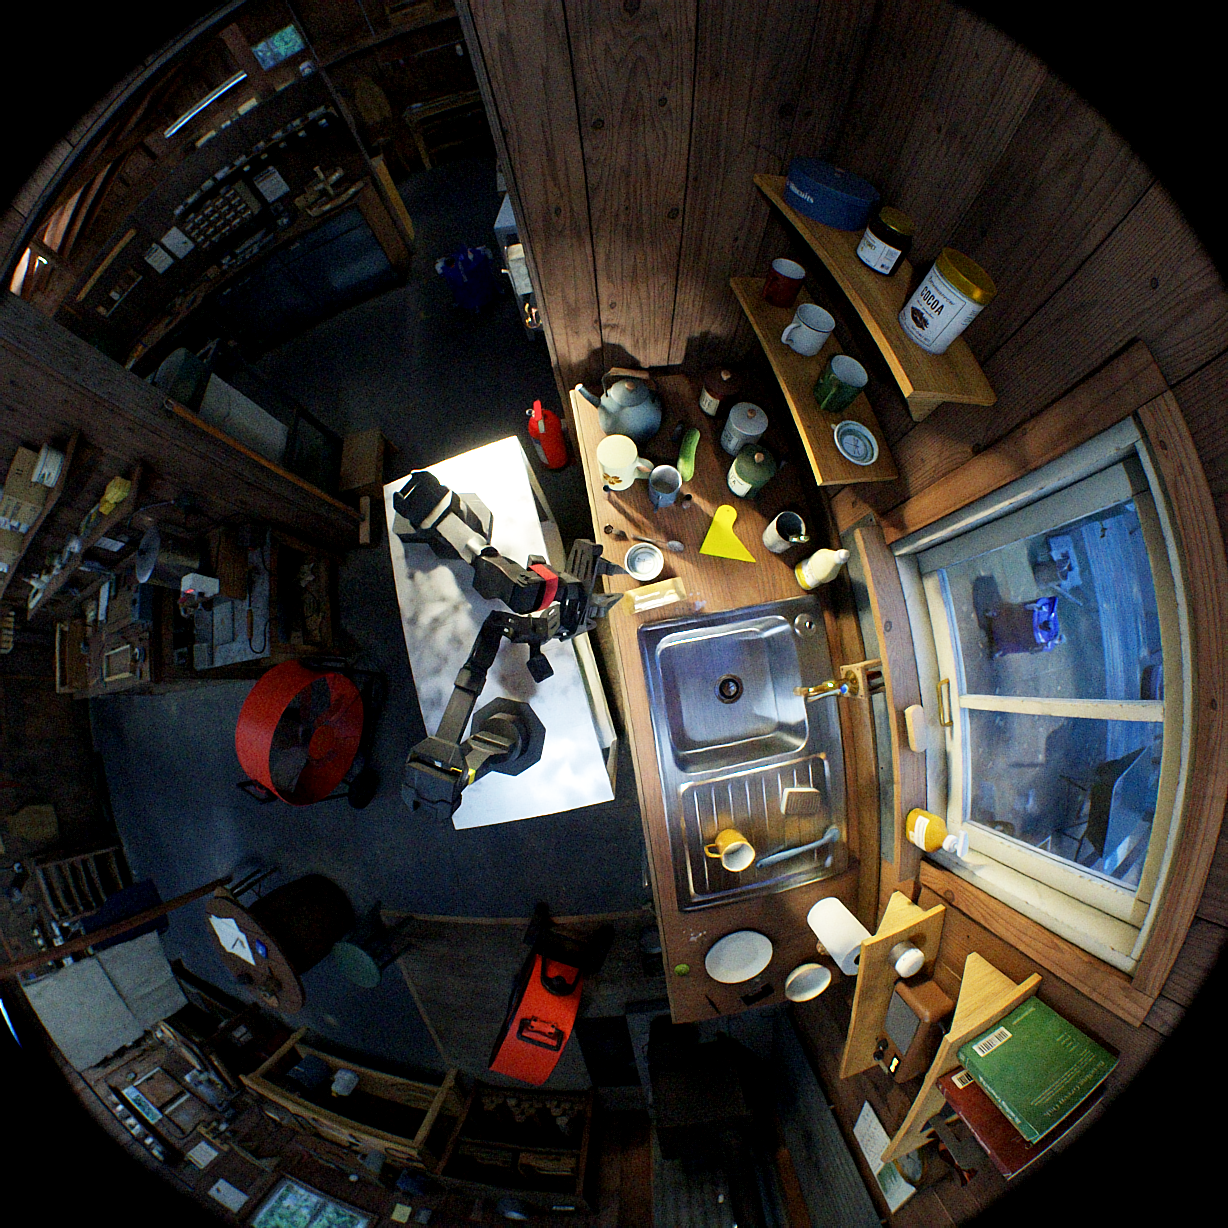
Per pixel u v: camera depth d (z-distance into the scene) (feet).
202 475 3.234
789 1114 2.952
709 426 3.393
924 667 2.119
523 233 1.914
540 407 4.172
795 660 3.101
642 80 0.869
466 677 2.176
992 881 1.263
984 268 0.803
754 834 2.930
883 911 2.342
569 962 5.366
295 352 7.805
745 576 3.199
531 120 1.096
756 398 3.399
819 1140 1.769
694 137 1.245
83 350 1.085
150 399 2.041
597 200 1.722
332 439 6.060
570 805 3.217
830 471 2.028
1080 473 0.792
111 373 1.489
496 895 5.762
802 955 2.685
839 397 1.901
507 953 5.588
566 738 3.294
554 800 3.232
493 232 7.785
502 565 1.895
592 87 0.914
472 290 6.608
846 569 2.846
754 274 2.392
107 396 1.521
